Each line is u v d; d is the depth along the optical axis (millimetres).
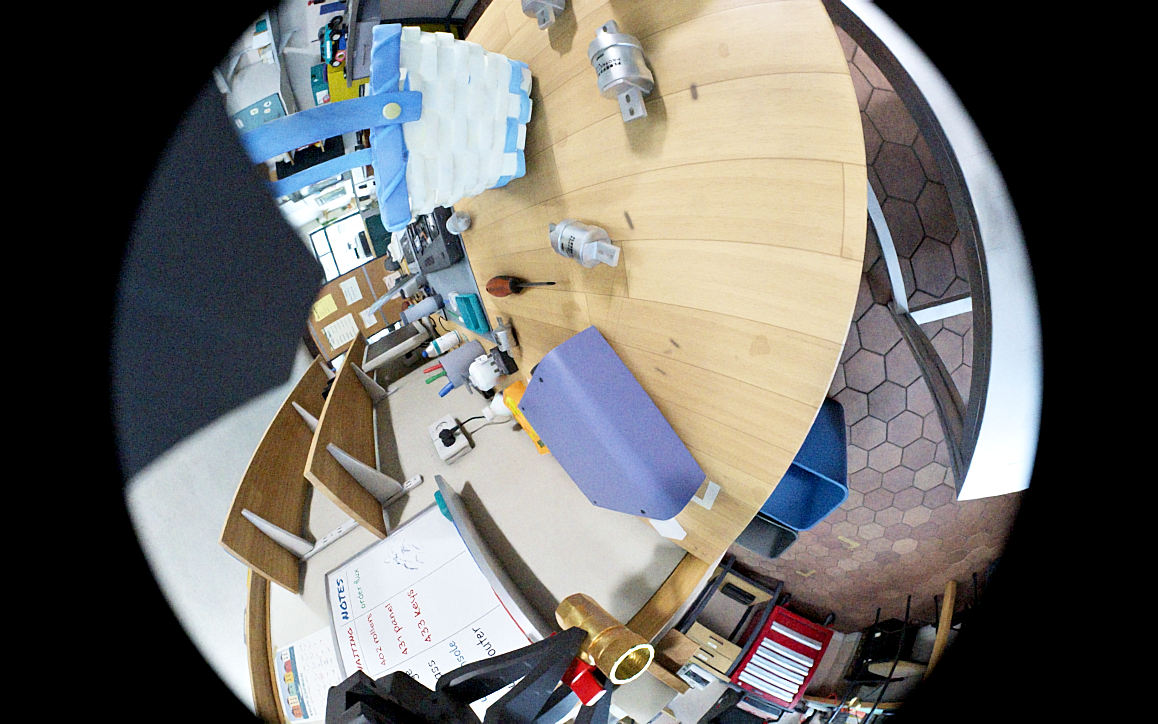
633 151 112
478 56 76
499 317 347
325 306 1413
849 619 573
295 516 375
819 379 97
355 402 682
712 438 179
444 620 248
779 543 686
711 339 143
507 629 242
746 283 110
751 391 136
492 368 481
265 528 230
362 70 447
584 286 208
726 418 160
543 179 173
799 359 103
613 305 194
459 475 538
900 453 398
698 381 166
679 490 187
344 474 374
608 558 335
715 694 750
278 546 245
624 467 191
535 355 352
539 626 216
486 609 270
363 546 369
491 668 60
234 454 532
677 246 130
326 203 2521
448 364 502
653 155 106
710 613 1452
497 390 650
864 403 512
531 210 204
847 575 634
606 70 68
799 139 52
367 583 286
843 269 67
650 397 215
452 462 573
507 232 251
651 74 68
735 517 195
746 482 168
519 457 561
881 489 477
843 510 654
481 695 50
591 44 60
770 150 64
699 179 98
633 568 312
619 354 218
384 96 58
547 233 206
